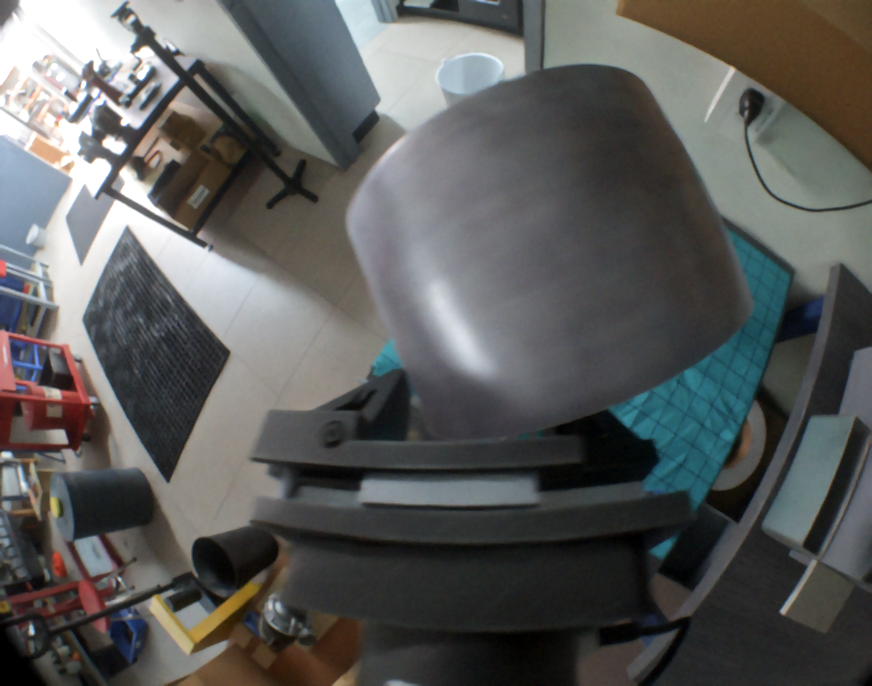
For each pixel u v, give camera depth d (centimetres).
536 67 49.2
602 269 7.4
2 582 60.0
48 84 306.4
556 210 7.5
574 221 7.4
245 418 145.3
